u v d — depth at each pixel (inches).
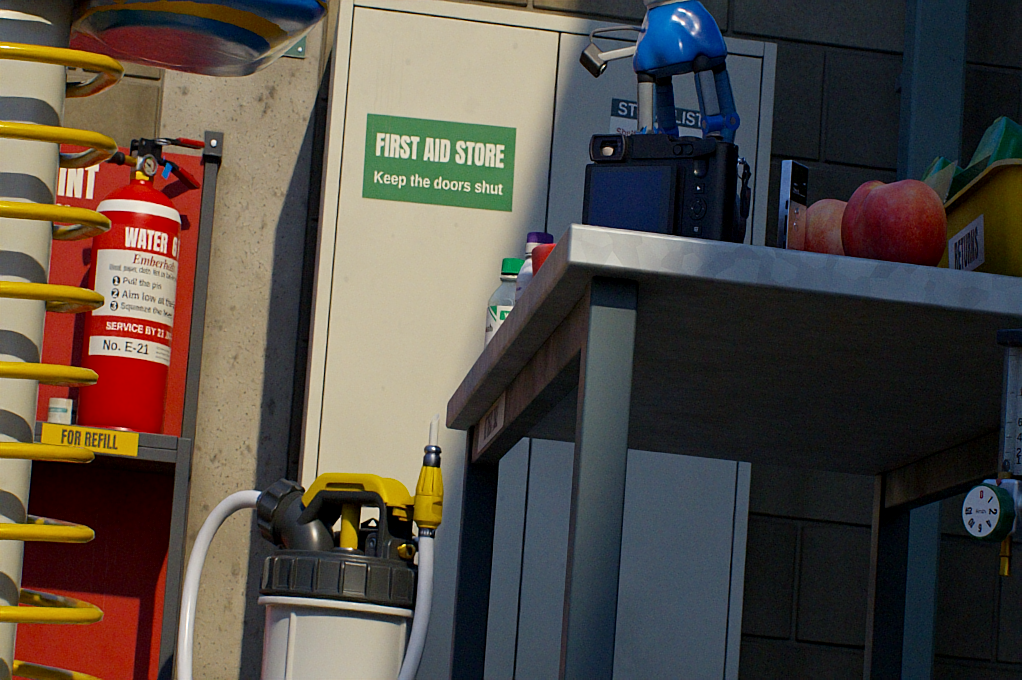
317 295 188.11
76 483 199.04
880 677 131.55
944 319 88.78
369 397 187.77
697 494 189.63
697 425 122.21
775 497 206.44
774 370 103.52
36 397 93.42
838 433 120.09
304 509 174.20
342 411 187.46
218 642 200.64
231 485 201.93
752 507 206.17
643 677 187.89
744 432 123.02
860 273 86.85
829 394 108.41
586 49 110.19
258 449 202.43
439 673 186.36
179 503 189.64
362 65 190.11
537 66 191.50
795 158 209.51
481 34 191.29
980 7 212.33
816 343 96.19
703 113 107.45
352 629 167.68
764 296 87.87
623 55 109.81
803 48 210.45
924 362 98.01
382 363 188.12
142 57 100.27
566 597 86.73
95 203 201.30
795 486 206.70
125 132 203.77
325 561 167.95
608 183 90.23
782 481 206.63
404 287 188.83
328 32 206.33
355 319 188.22
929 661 192.41
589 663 85.79
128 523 199.16
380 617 168.42
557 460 188.78
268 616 170.86
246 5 94.97
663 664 188.14
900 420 113.90
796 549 206.47
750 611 205.35
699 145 89.05
